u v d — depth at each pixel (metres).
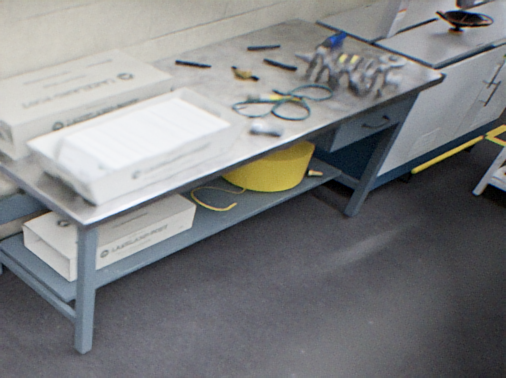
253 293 2.745
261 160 2.742
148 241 2.572
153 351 2.506
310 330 2.603
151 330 2.582
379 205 3.203
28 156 2.027
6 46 2.087
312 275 2.833
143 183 1.908
